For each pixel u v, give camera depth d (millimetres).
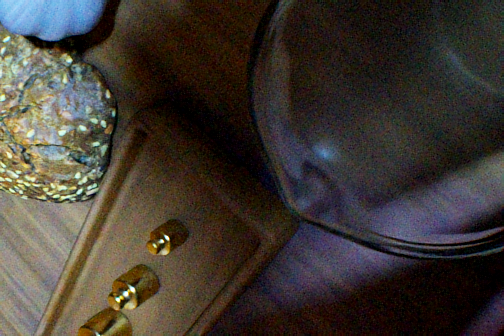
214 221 322
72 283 427
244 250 317
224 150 309
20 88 349
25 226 463
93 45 341
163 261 362
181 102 316
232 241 320
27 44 346
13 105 352
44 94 345
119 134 355
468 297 258
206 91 303
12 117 356
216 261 333
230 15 278
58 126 345
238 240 317
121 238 379
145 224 359
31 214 451
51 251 453
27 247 473
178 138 305
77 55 343
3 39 360
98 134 347
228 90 294
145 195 349
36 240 461
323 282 303
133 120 311
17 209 461
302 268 308
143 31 314
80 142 349
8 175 378
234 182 297
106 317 406
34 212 447
